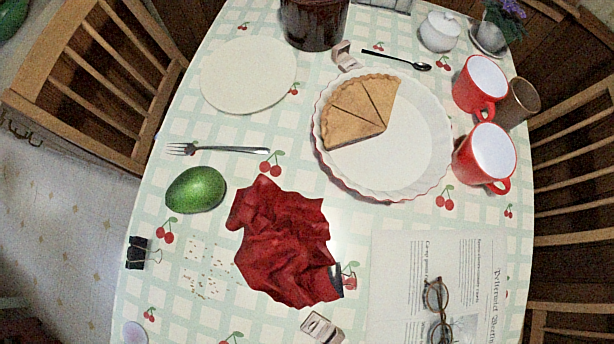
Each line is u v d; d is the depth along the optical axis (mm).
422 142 421
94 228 1072
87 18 537
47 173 1157
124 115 859
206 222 383
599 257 454
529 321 678
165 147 421
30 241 1008
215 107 427
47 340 751
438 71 481
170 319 331
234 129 432
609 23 354
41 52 294
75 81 575
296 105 447
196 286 351
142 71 900
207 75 454
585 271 497
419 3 552
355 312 344
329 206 394
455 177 410
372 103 416
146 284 347
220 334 328
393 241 375
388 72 425
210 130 431
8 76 326
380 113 403
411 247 372
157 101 680
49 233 1039
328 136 383
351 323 338
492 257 363
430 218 388
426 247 372
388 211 392
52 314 880
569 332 369
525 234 376
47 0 383
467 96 409
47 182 1138
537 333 477
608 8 319
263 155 418
